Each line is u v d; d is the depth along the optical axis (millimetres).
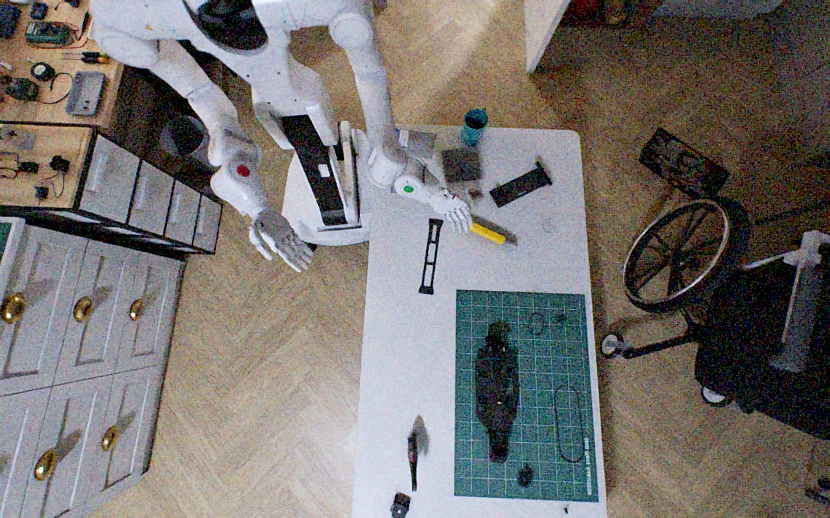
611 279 1699
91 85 1077
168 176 1371
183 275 1697
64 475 1122
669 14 2026
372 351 910
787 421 1052
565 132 1050
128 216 1185
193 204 1535
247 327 1644
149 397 1474
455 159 1018
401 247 971
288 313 1659
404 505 834
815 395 1034
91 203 1047
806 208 1536
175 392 1581
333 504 1486
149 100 1865
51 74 1078
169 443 1535
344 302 1671
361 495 838
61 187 991
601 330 1646
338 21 575
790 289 1039
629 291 1544
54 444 1079
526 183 1010
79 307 1132
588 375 896
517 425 870
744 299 1107
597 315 1661
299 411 1565
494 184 1013
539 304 935
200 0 473
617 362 1615
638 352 1404
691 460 1526
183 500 1487
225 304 1667
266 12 546
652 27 2019
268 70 688
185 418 1557
